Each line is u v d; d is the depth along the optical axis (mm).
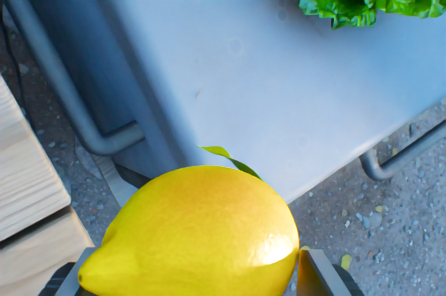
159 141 316
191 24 257
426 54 355
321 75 305
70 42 437
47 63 308
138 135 341
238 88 275
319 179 313
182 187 116
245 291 109
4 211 238
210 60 264
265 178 288
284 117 293
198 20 259
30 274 246
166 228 106
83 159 1007
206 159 268
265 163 287
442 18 362
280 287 123
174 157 294
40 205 247
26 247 244
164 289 104
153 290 104
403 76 344
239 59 274
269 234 118
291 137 296
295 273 1327
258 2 278
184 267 103
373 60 328
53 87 314
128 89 313
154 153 346
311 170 306
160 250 104
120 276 103
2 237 239
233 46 271
